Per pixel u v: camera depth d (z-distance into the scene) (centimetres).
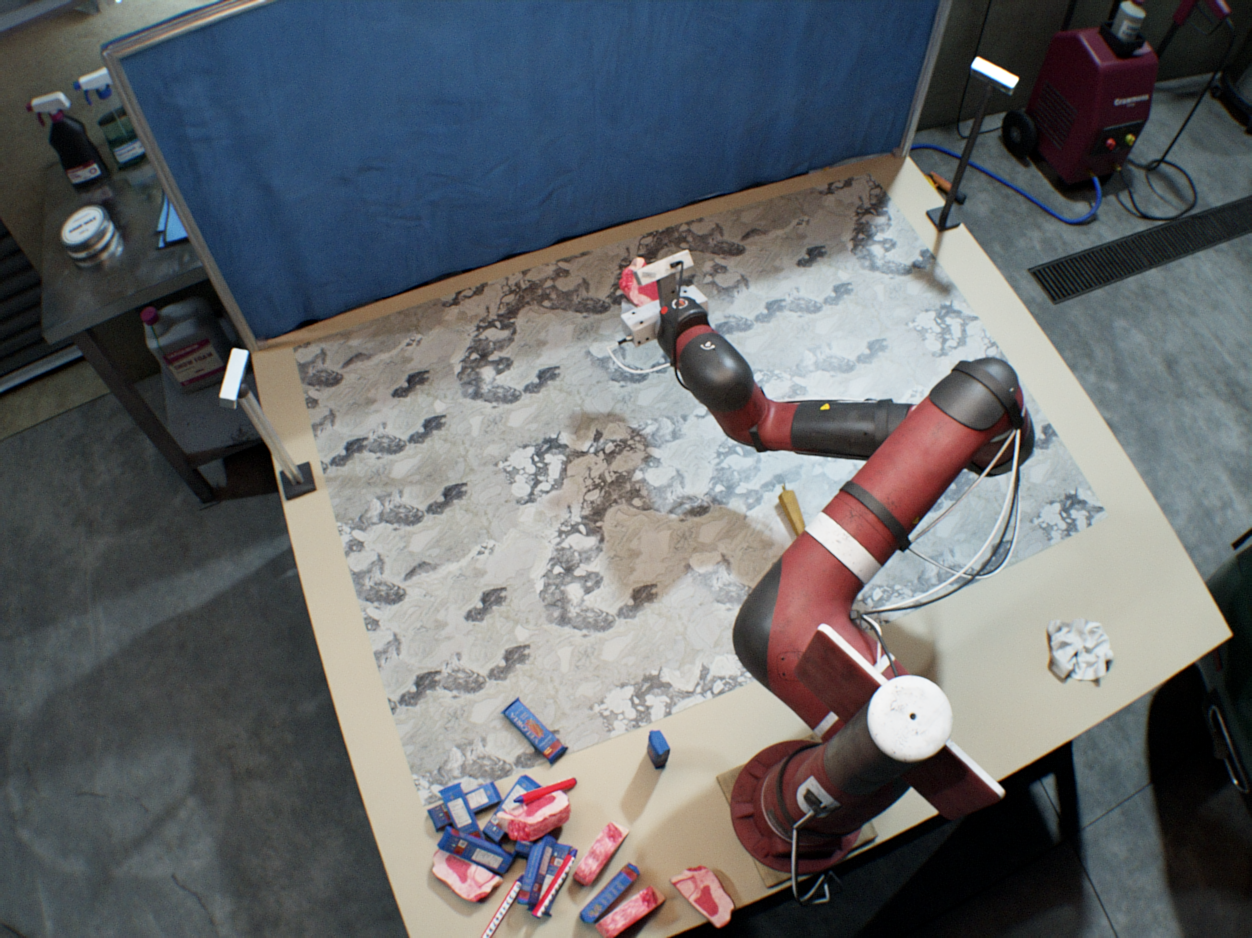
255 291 165.7
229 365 131.3
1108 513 158.3
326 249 165.1
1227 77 323.5
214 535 237.2
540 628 149.0
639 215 191.4
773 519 158.2
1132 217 295.9
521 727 139.0
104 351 182.1
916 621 149.1
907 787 106.6
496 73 146.7
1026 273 281.1
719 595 151.6
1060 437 166.1
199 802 202.2
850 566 109.5
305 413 169.1
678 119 171.4
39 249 205.0
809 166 198.0
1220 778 201.2
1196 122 326.7
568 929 126.0
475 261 184.4
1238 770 174.9
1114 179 305.4
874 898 192.7
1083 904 188.6
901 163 201.4
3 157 178.1
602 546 156.0
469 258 183.1
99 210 171.8
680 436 166.2
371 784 136.3
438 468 163.2
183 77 121.7
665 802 135.4
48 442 251.7
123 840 196.2
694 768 138.0
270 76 128.9
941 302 181.4
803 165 197.3
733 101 173.3
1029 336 177.7
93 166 178.9
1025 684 143.2
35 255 205.8
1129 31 247.7
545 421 167.8
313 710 214.6
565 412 168.7
